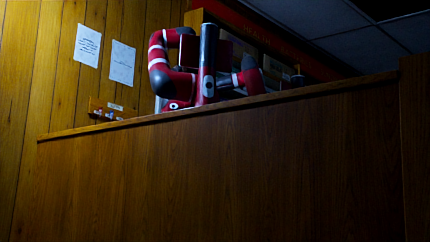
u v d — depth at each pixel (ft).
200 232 7.088
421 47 17.193
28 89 9.695
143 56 11.866
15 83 9.527
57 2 10.385
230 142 7.111
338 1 14.532
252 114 6.994
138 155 8.098
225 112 7.272
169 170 7.656
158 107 11.866
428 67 5.744
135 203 7.917
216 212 7.002
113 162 8.396
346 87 6.249
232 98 13.938
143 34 11.950
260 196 6.652
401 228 5.569
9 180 9.231
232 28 13.588
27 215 9.396
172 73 8.793
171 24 12.665
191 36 8.974
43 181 9.343
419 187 5.533
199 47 8.964
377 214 5.742
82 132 8.959
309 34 16.558
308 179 6.308
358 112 6.116
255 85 10.887
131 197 7.993
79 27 10.675
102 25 11.121
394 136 5.813
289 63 15.671
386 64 18.646
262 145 6.796
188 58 8.869
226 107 7.239
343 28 16.078
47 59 10.059
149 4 12.207
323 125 6.343
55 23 10.289
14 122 9.422
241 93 13.412
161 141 7.875
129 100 11.407
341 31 16.276
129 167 8.158
